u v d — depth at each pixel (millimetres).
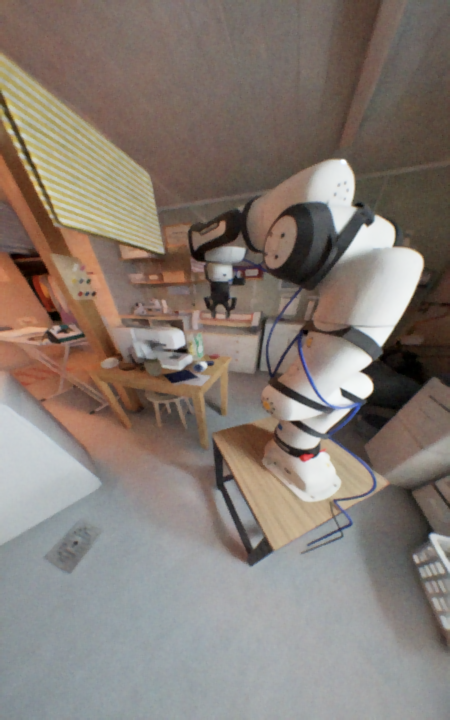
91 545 770
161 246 878
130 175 658
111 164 592
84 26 625
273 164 1296
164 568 705
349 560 725
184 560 726
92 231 582
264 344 2162
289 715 459
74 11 590
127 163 639
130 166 651
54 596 640
